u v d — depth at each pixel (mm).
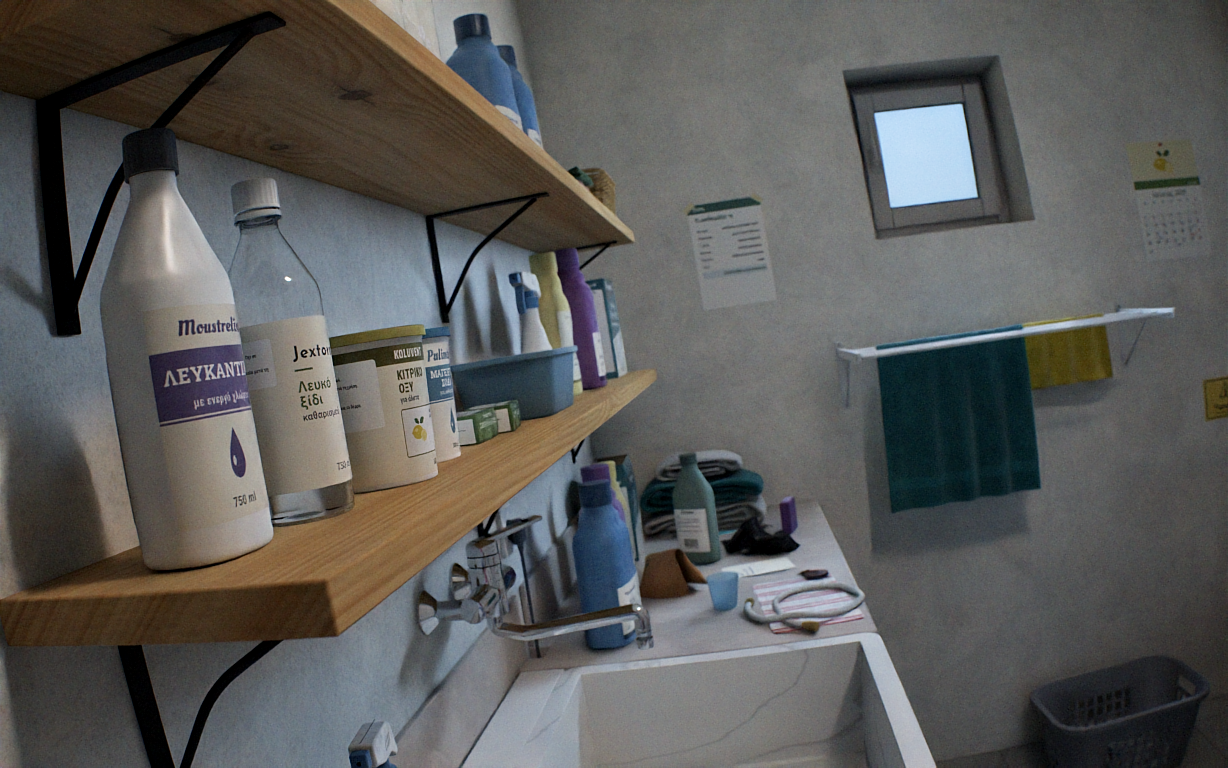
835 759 1418
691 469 2100
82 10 459
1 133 545
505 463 815
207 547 519
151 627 472
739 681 1461
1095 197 2301
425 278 1426
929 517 2520
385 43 643
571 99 2627
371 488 762
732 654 1476
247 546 542
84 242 633
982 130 2509
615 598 1606
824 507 2588
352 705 964
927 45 2371
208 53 583
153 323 506
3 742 479
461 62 1362
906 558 2547
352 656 986
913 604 2554
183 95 561
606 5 2571
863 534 2570
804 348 2556
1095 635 2424
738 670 1460
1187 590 2334
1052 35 2270
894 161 2626
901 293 2476
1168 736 2187
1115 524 2382
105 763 568
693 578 1883
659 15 2540
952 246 2426
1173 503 2327
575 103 2625
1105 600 2408
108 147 670
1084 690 2340
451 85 809
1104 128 2267
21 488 540
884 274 2482
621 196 2626
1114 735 2033
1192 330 2262
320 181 1073
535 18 2622
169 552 517
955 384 2277
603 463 2070
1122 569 2387
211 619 462
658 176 2597
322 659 917
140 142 525
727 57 2512
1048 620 2458
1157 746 2025
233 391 547
